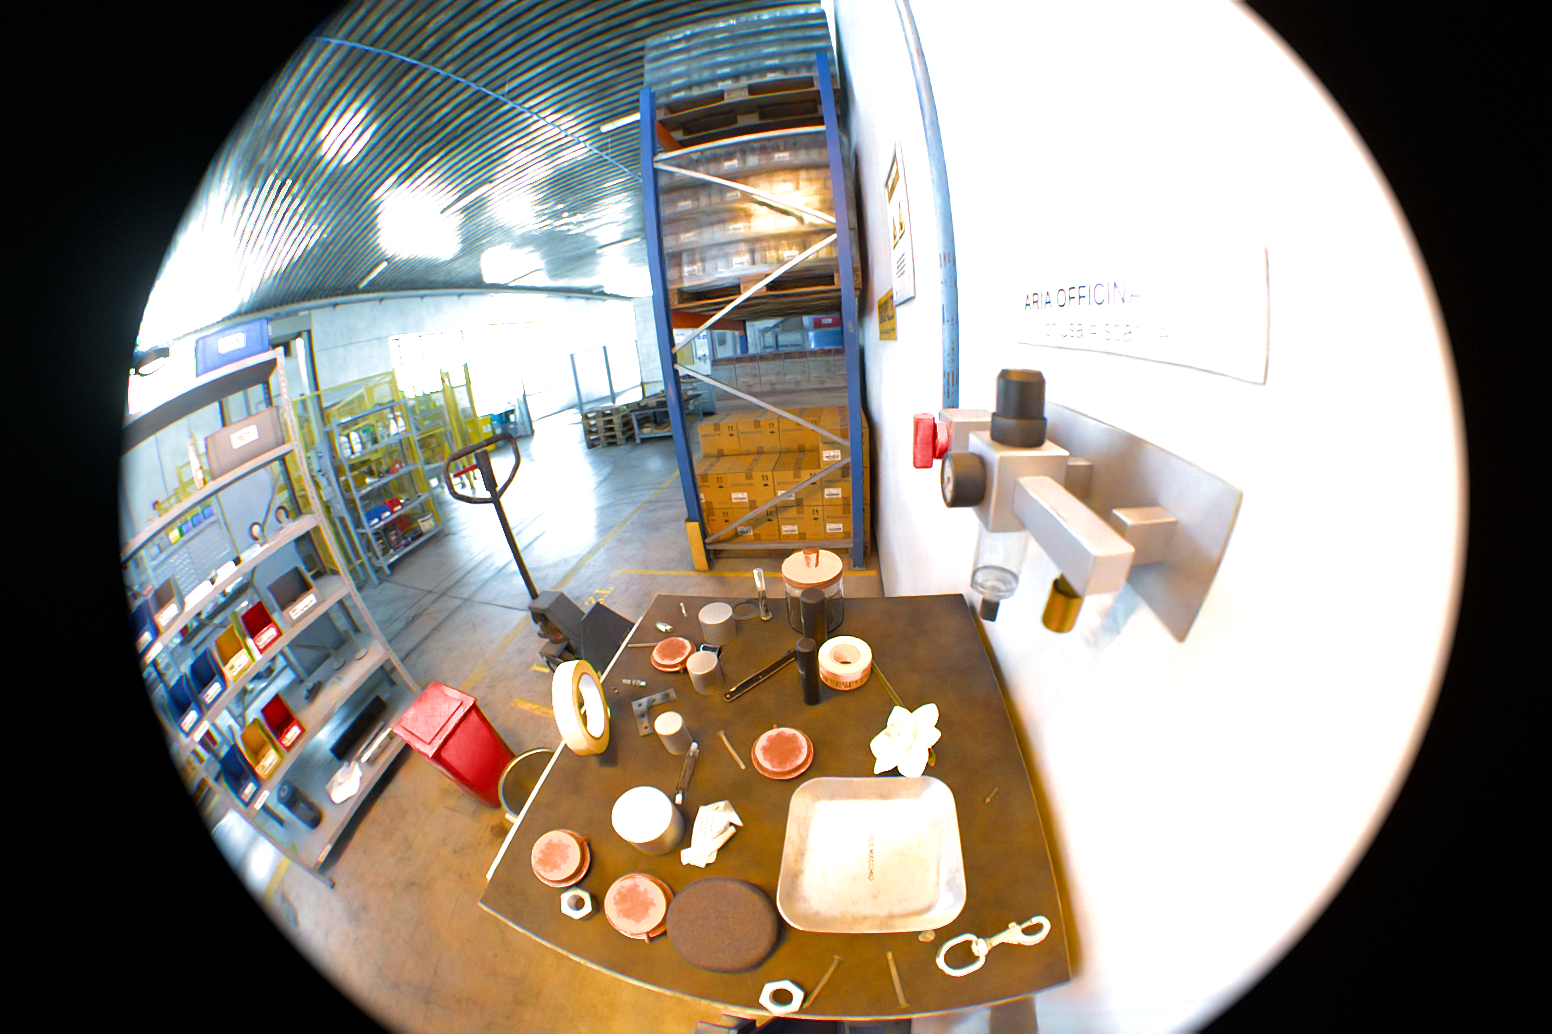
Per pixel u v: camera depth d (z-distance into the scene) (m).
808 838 0.269
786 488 2.432
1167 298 0.144
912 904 0.196
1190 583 0.148
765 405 2.115
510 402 9.237
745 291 1.971
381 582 2.456
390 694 1.192
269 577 1.007
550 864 0.215
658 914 0.190
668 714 0.382
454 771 0.798
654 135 1.543
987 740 0.351
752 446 2.763
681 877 0.238
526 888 0.193
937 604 0.588
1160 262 0.140
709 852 0.259
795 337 7.928
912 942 0.168
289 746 0.396
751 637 0.560
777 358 2.972
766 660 0.514
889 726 0.344
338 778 0.622
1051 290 0.281
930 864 0.229
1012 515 0.258
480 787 0.878
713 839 0.266
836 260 1.899
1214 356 0.119
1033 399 0.236
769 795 0.326
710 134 1.827
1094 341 0.233
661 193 1.803
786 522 2.530
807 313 3.641
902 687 0.445
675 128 1.778
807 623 0.485
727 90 1.437
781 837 0.281
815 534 2.542
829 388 3.026
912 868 0.228
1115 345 0.208
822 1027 0.236
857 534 2.344
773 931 0.175
